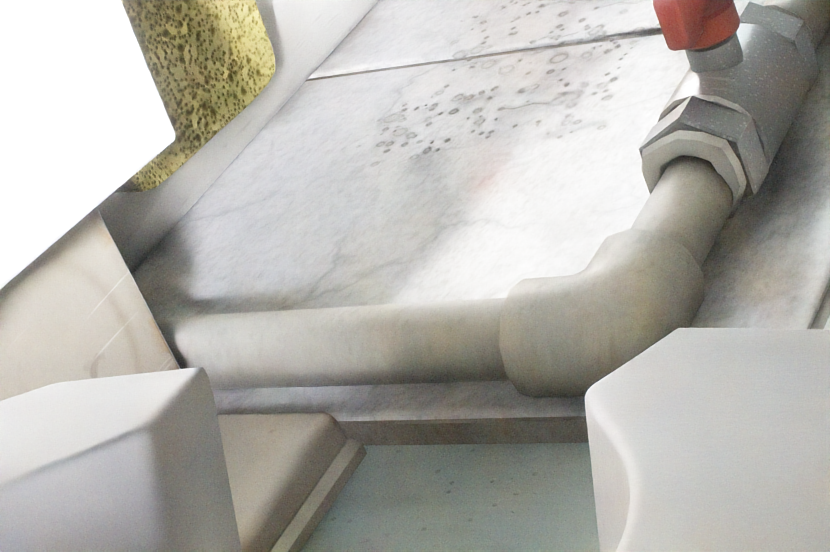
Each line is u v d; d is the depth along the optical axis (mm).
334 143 658
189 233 640
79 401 131
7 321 464
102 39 380
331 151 654
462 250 561
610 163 573
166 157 595
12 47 358
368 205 608
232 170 671
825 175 521
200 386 139
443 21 717
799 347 125
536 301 467
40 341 473
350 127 665
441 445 495
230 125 672
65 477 110
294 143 671
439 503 474
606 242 480
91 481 112
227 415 515
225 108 620
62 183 368
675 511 88
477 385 496
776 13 548
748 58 527
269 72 643
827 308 470
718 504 88
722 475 92
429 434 495
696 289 473
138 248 628
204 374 142
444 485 480
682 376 117
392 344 491
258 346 514
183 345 529
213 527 137
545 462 472
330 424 497
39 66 364
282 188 643
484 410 486
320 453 492
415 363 489
